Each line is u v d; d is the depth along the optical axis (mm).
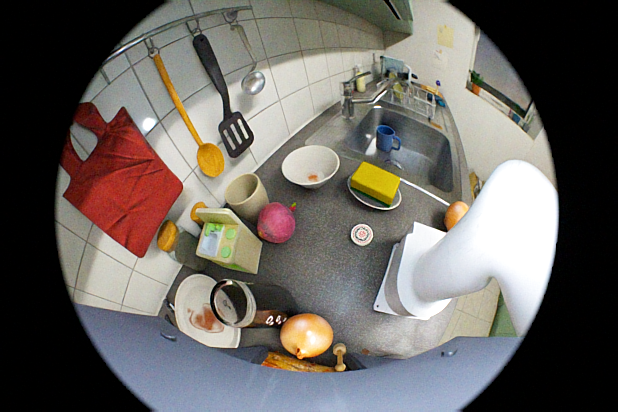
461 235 85
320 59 410
